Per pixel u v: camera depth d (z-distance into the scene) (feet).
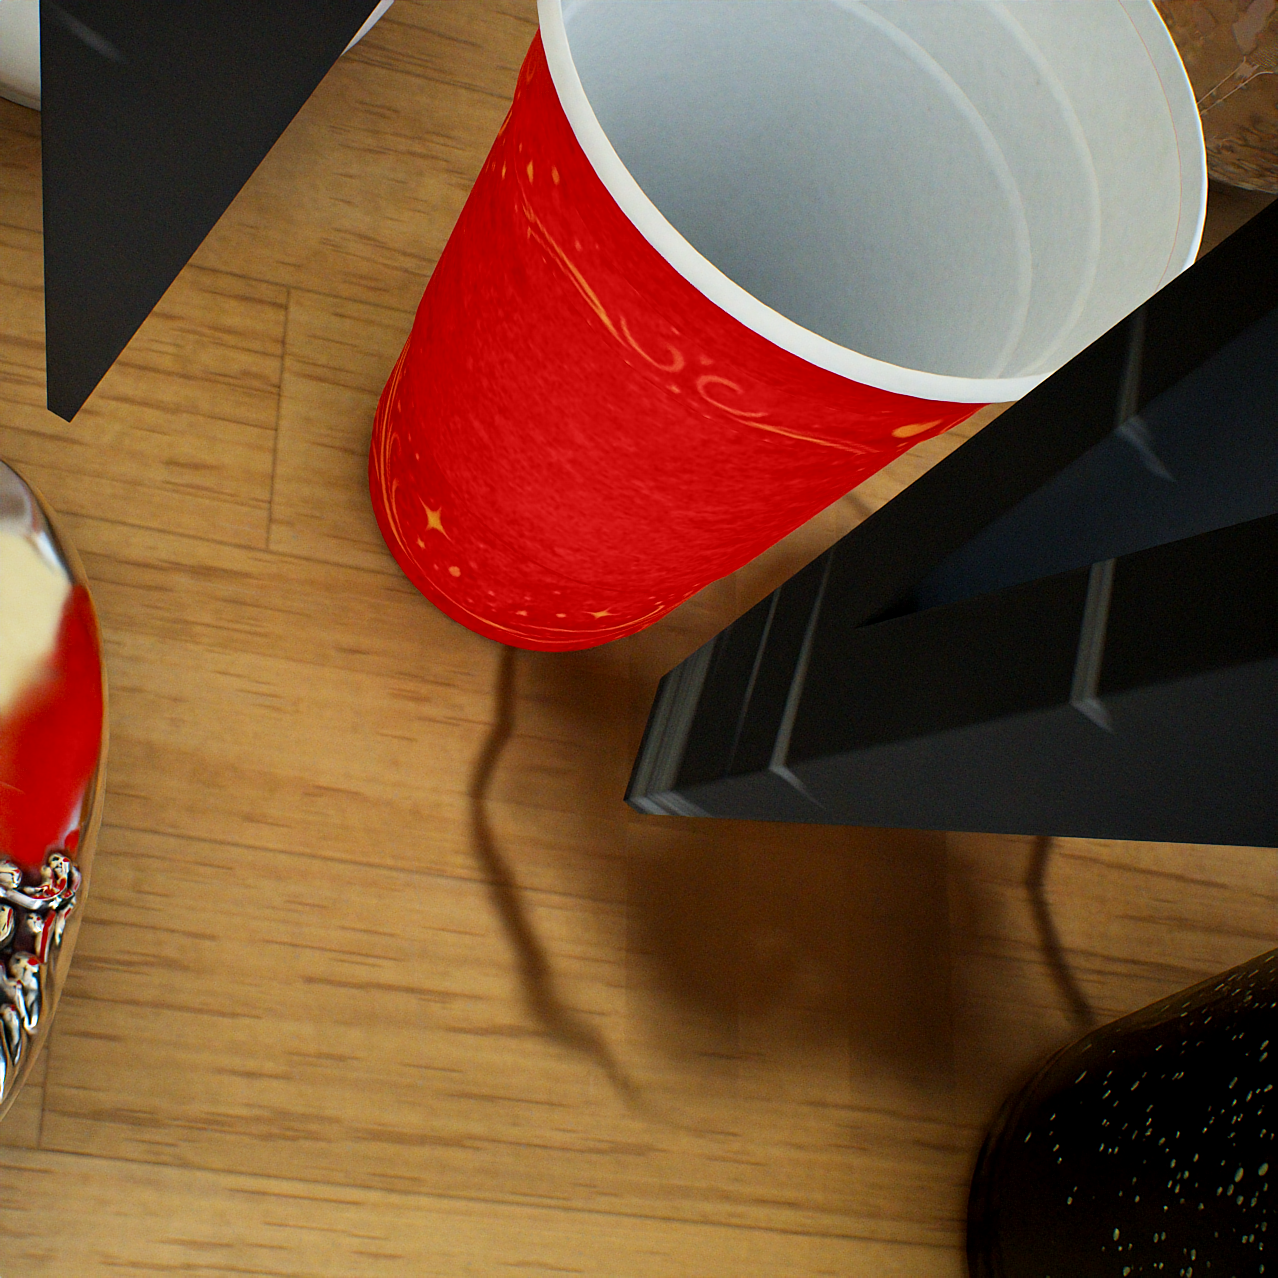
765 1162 1.074
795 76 1.025
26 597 0.981
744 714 0.489
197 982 1.017
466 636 1.126
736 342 0.822
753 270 1.111
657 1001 1.087
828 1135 1.090
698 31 1.007
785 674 0.487
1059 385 0.476
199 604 1.085
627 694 1.141
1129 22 0.925
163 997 1.009
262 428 1.131
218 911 1.032
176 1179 0.981
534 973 1.069
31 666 0.963
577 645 1.128
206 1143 0.991
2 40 1.029
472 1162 1.027
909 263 1.034
